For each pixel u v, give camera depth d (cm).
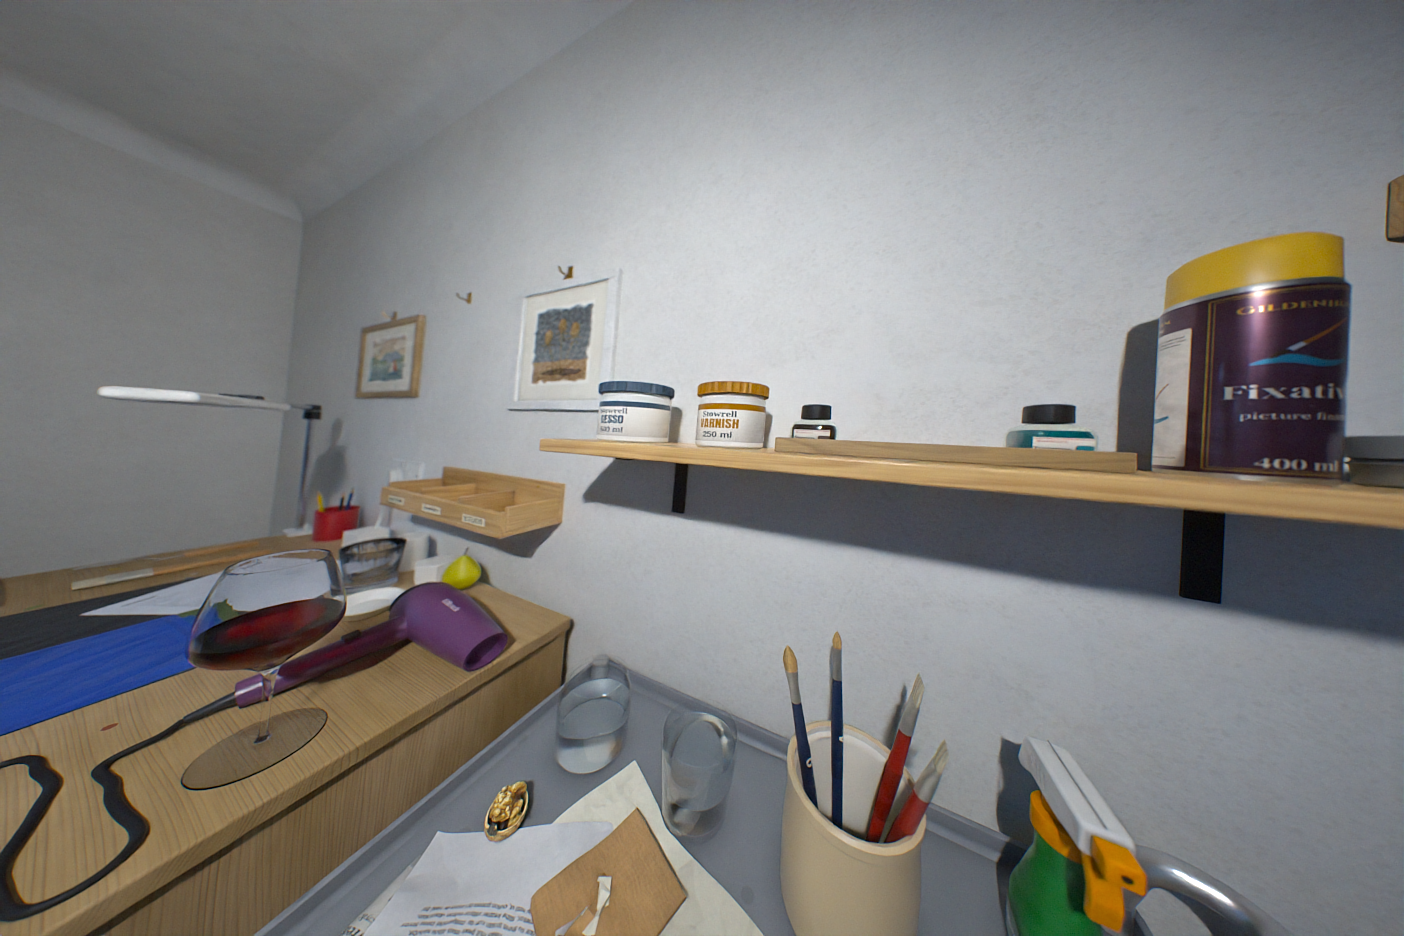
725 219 47.8
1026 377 32.3
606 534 54.3
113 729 31.3
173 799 25.9
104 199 95.8
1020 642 31.5
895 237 38.0
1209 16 28.4
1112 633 28.9
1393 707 22.9
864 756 29.0
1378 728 23.1
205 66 78.6
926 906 25.5
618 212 57.1
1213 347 20.8
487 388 70.8
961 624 33.5
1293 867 24.3
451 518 54.1
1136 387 29.1
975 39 35.7
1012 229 33.4
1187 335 21.9
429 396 81.0
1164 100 29.3
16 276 86.6
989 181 34.5
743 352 45.5
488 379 70.8
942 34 37.1
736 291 46.5
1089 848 19.1
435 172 85.9
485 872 26.1
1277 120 26.5
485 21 67.1
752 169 46.4
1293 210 25.9
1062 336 31.4
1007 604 32.0
